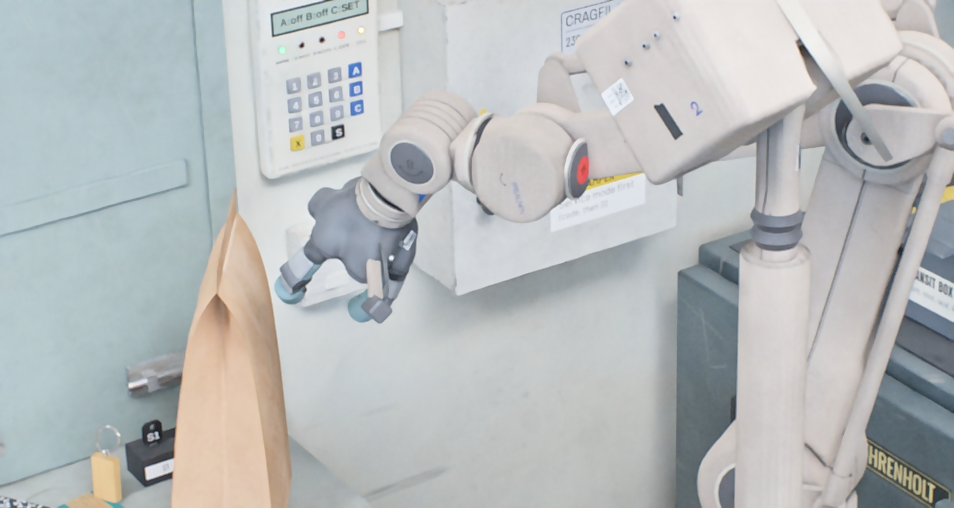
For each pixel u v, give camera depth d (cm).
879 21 180.6
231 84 264.8
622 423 314.9
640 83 176.9
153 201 262.8
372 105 272.3
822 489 207.5
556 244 283.8
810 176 316.9
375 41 269.5
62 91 252.1
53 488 265.2
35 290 258.9
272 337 252.4
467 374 297.8
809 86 174.6
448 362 295.5
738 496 194.0
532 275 297.6
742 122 171.2
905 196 196.4
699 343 299.9
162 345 270.1
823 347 205.6
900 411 269.9
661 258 308.1
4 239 254.7
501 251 279.8
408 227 227.4
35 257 257.5
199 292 249.7
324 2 263.8
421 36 269.8
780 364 187.0
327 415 288.5
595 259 302.2
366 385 290.0
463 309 293.8
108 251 262.0
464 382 298.0
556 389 306.6
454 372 296.6
